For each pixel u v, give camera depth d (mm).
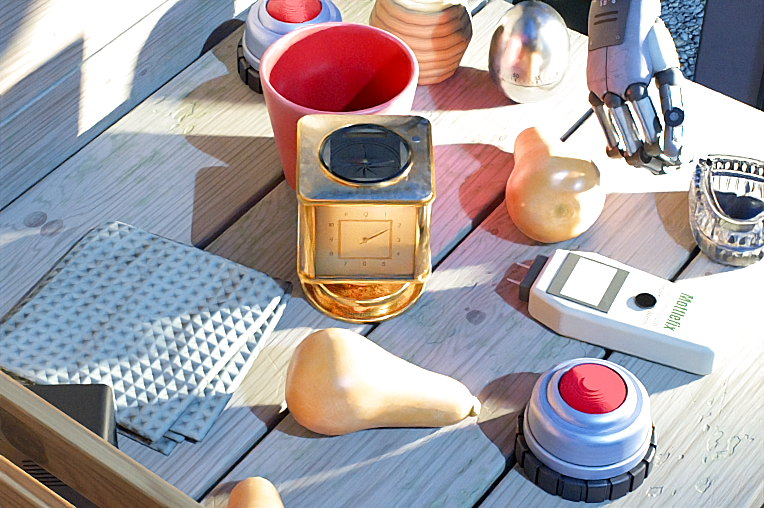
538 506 1178
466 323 1290
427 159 1240
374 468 1196
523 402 1240
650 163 1296
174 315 1271
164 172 1392
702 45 1979
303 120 1265
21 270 1315
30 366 1233
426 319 1292
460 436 1217
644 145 1280
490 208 1382
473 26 1529
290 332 1279
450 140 1426
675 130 1261
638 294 1275
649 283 1283
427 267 1258
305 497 1178
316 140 1250
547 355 1271
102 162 1398
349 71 1387
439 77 1464
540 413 1170
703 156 1421
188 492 1178
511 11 1421
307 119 1266
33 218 1353
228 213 1362
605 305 1266
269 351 1266
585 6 2249
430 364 1262
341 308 1290
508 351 1272
